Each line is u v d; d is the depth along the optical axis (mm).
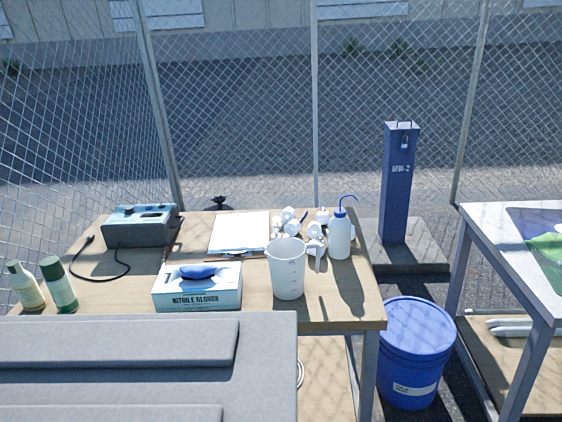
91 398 571
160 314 724
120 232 1334
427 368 1402
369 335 1061
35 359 621
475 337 1659
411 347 1388
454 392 1616
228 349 618
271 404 547
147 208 1411
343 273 1176
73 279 1224
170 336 649
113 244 1360
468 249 1564
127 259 1309
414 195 3269
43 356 626
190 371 605
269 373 593
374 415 1545
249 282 1162
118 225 1326
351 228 1322
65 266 1292
